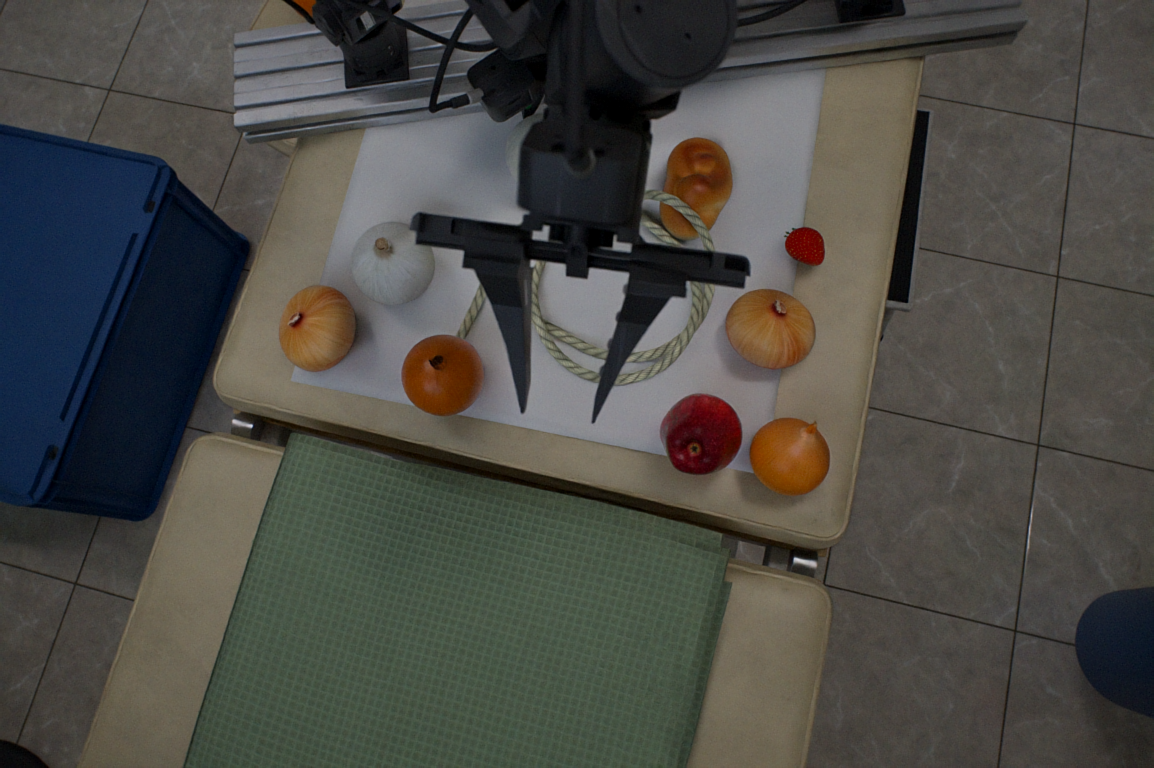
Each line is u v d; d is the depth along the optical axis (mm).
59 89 1769
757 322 764
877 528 1437
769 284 834
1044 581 1397
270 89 883
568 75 268
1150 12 1645
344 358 845
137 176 1340
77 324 1283
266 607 771
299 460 805
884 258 840
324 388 841
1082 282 1519
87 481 1334
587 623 745
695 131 881
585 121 383
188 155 1708
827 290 831
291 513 791
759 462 741
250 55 894
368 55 832
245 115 876
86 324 1282
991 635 1381
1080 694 1350
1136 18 1644
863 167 861
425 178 888
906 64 887
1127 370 1474
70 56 1788
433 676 744
